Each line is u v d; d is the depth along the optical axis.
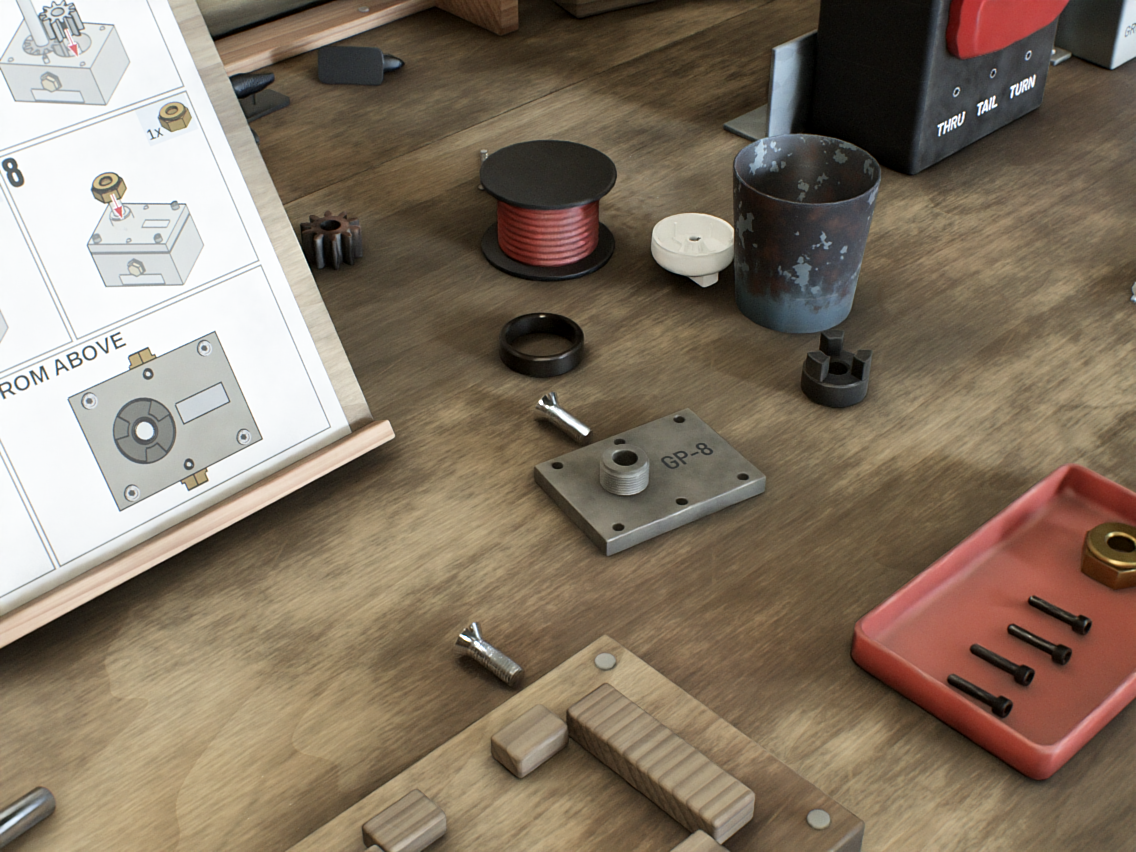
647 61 1.197
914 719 0.688
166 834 0.638
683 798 0.612
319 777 0.661
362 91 1.156
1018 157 1.082
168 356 0.765
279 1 1.226
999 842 0.637
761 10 1.271
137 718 0.686
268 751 0.672
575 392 0.871
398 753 0.672
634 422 0.851
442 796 0.631
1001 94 1.089
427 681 0.704
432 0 1.270
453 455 0.828
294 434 0.800
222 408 0.779
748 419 0.853
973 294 0.949
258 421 0.790
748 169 0.919
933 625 0.728
